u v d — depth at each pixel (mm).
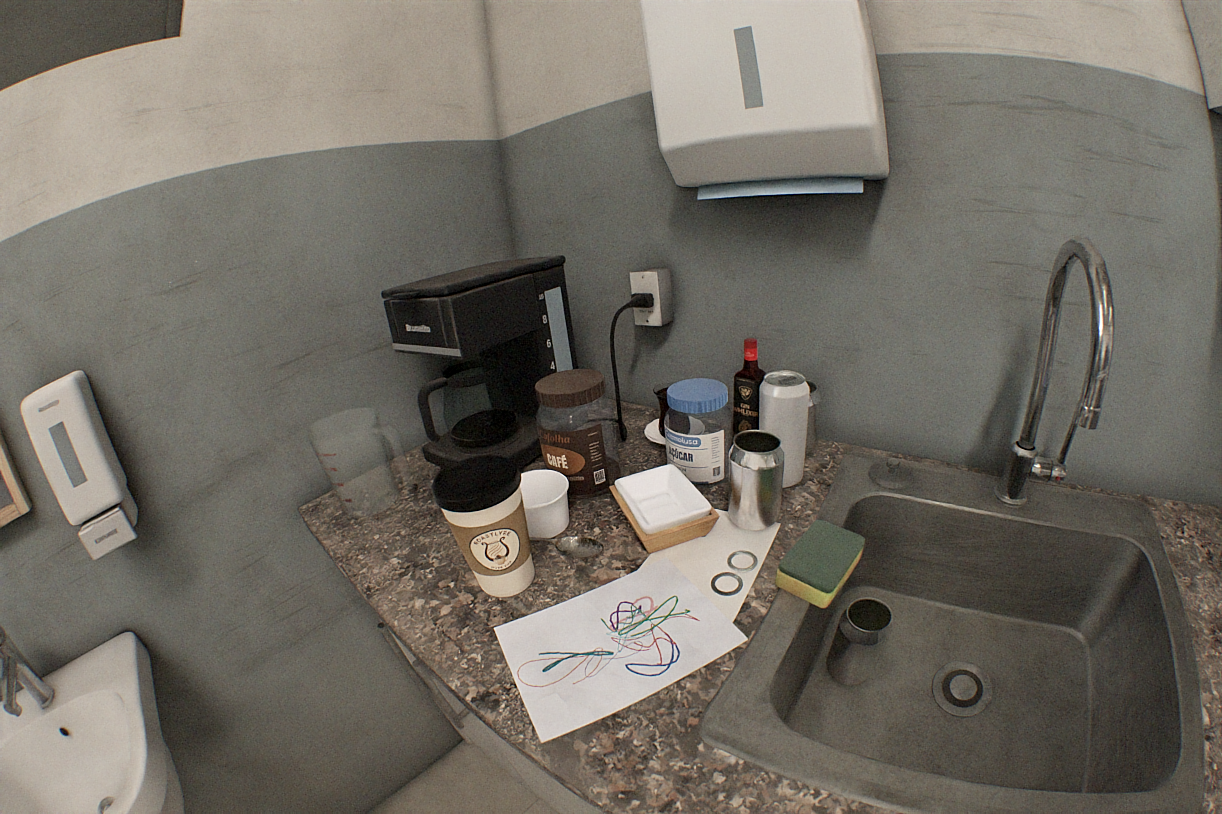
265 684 594
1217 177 147
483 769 922
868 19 401
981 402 509
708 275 727
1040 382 387
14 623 192
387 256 756
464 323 595
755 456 482
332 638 722
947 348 523
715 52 455
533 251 957
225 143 480
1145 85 189
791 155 474
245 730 539
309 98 569
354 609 764
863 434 647
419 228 797
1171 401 291
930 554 504
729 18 424
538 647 395
